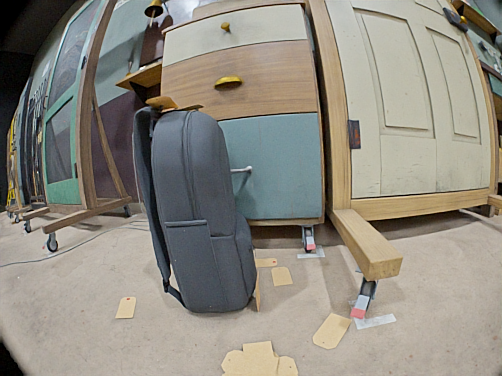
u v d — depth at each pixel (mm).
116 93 1149
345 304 353
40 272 326
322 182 578
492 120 389
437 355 134
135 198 1267
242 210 611
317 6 452
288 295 417
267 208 598
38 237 618
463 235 475
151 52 1030
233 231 358
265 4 463
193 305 321
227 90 549
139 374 166
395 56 457
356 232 397
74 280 373
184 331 298
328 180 633
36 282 264
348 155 545
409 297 312
